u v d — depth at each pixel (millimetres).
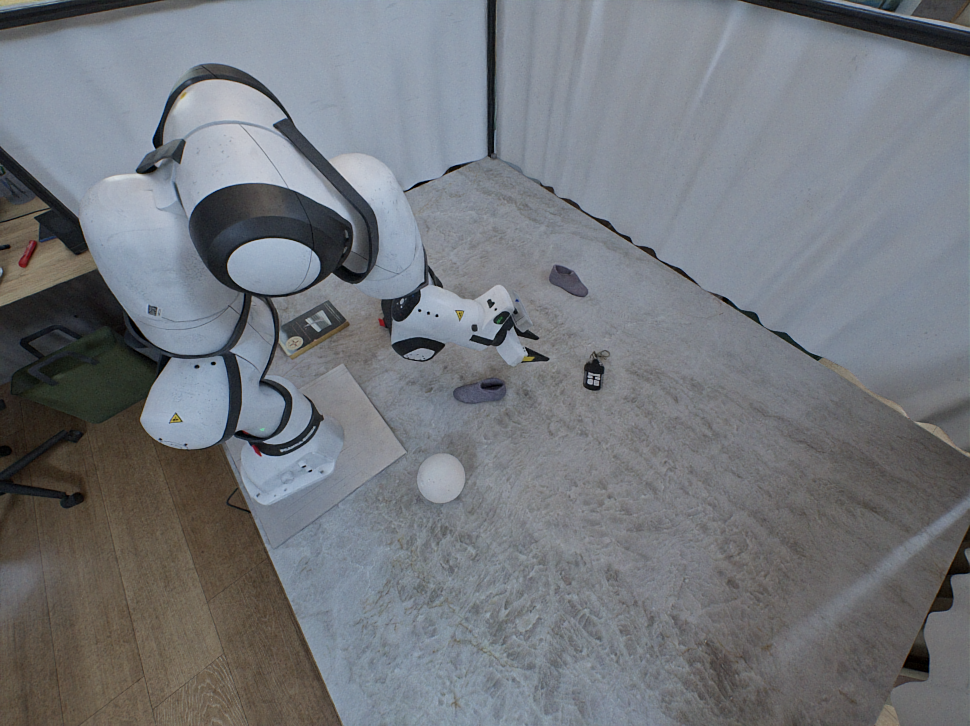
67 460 1593
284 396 616
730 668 610
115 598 1314
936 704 533
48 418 1703
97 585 1336
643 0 828
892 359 833
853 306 831
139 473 1559
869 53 616
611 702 588
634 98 964
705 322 1014
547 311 1040
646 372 927
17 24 630
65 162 789
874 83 634
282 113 334
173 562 1375
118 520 1457
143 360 1654
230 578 1345
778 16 676
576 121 1124
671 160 963
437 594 670
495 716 580
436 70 1161
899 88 618
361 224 362
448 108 1285
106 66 742
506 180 1401
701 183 936
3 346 1727
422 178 1395
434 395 895
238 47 843
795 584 675
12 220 1321
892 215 700
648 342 978
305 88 980
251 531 1432
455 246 1195
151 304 338
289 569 694
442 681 604
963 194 626
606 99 1018
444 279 1113
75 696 1170
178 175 282
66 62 710
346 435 831
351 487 768
